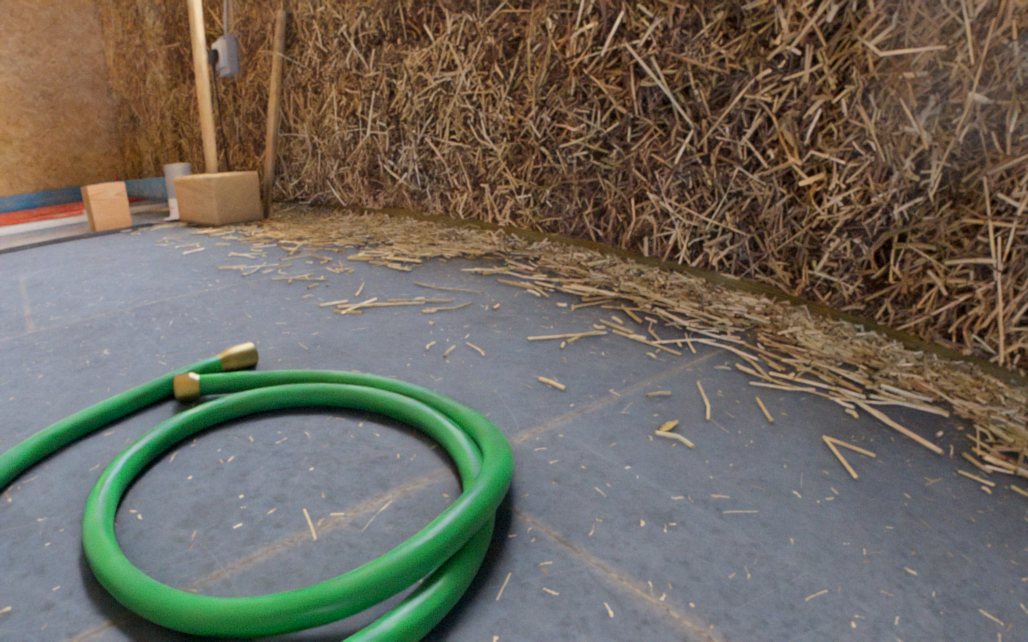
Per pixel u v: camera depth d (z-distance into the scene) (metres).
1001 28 0.343
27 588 0.219
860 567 0.252
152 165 2.576
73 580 0.226
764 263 0.674
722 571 0.249
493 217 1.019
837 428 0.400
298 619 0.196
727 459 0.343
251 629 0.195
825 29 0.484
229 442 0.338
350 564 0.247
